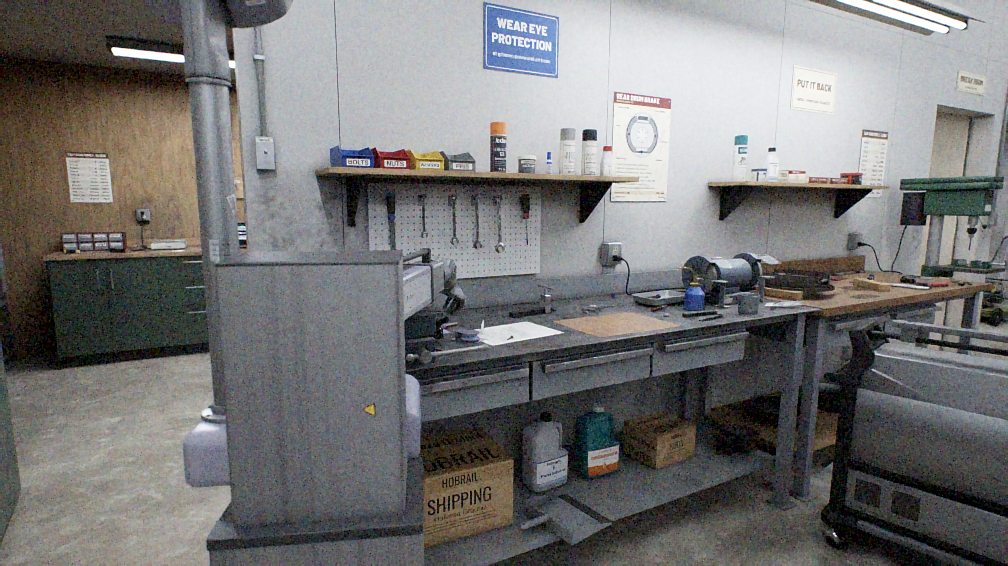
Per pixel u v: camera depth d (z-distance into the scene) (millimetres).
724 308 2262
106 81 4672
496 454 1908
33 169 4520
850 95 3326
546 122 2325
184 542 2123
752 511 2351
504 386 1613
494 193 2228
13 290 4563
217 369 830
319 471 695
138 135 4831
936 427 1852
